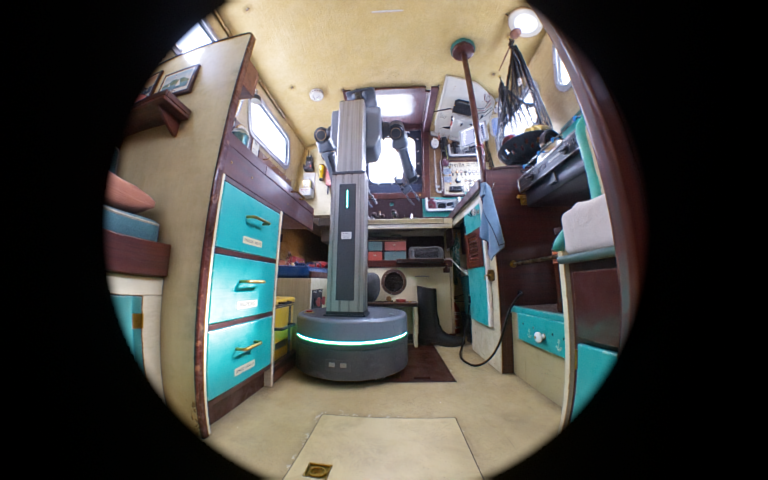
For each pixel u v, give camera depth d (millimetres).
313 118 1980
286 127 1930
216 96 651
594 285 380
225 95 649
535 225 1064
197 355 494
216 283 587
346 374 848
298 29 1221
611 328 328
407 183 1600
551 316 707
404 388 854
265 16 1092
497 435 523
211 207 570
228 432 513
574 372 429
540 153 896
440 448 497
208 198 577
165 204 586
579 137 546
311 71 1531
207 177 591
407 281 1669
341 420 631
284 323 1092
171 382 483
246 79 723
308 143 2276
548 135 1050
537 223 1065
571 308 460
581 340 423
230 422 564
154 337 489
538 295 998
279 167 1928
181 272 540
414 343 1444
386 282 1663
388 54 1465
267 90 1561
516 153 1142
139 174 618
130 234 465
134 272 439
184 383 481
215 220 584
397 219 1760
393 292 1656
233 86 654
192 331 508
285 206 1009
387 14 1195
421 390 832
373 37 1338
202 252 543
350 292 997
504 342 968
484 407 679
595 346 380
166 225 572
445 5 1109
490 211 1031
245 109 1407
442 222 1733
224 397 572
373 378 864
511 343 965
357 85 1722
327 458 463
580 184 764
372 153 1327
